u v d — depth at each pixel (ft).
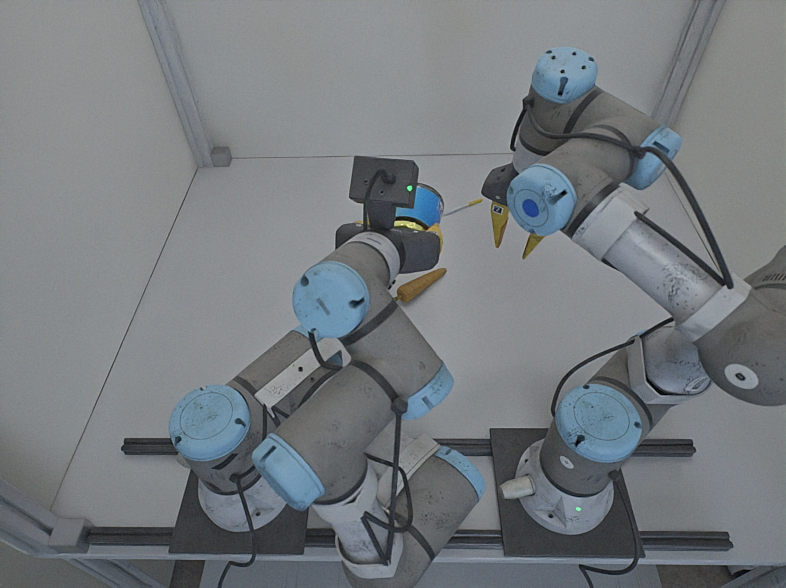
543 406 2.801
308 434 1.328
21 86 2.351
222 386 2.054
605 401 1.960
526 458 2.450
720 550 2.295
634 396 2.010
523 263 3.502
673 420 2.726
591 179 1.499
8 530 2.126
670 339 1.934
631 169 1.658
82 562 2.594
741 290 1.338
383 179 1.745
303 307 1.431
